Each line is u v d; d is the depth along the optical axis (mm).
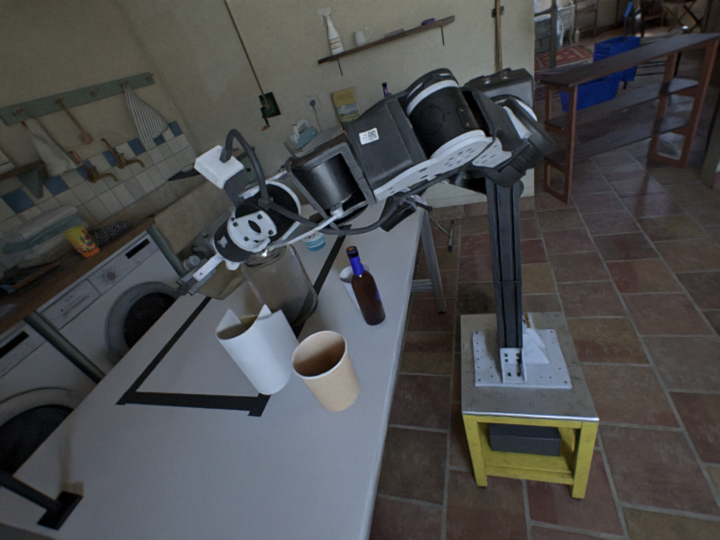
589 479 1107
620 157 2706
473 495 1160
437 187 2548
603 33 6802
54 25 1974
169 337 1099
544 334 1032
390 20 1999
